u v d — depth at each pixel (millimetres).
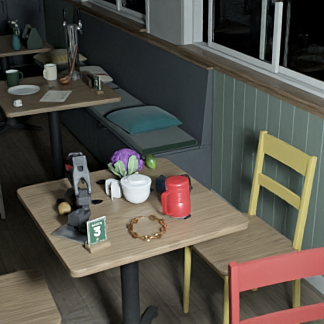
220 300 3018
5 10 6785
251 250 2594
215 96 3690
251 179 3485
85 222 2219
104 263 1987
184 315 2914
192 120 3877
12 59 7037
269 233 2724
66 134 5193
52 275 3240
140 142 3753
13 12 6831
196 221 2233
